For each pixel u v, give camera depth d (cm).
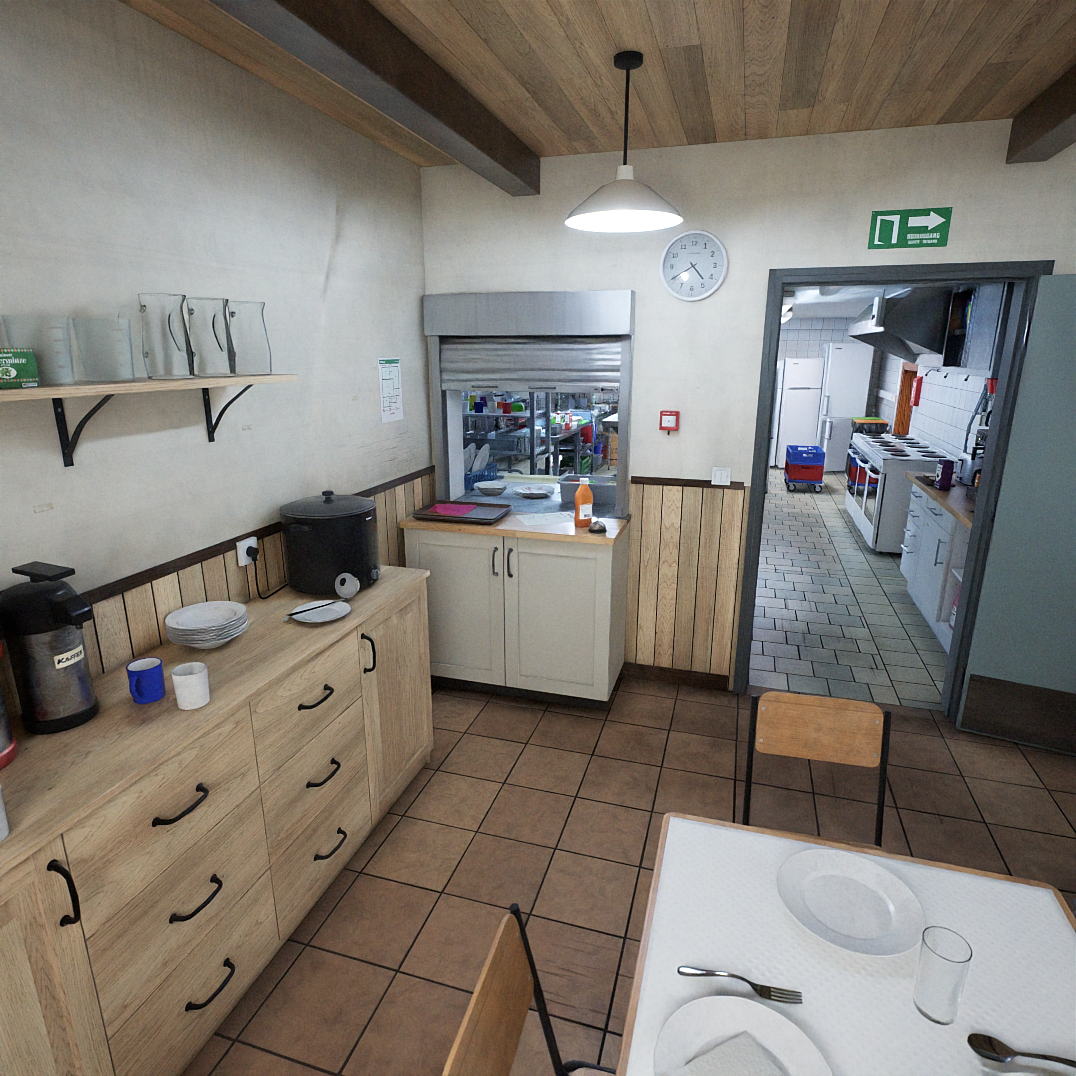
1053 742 300.4
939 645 410.6
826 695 351.4
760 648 406.4
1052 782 280.9
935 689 357.4
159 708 166.7
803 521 706.6
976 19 183.2
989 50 202.2
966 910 124.2
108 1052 142.2
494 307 326.0
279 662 191.2
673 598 351.4
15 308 155.5
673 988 109.0
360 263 289.1
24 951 122.9
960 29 189.1
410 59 195.5
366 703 234.0
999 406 297.9
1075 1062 96.7
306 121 248.1
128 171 180.3
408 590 257.8
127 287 182.8
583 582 315.0
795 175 287.5
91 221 171.5
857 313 899.7
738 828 145.5
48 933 127.2
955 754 300.1
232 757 171.4
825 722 184.5
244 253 223.4
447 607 340.0
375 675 239.0
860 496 677.9
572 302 314.7
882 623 443.6
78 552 175.1
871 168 279.0
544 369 334.1
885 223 282.3
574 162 311.6
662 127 272.5
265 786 184.9
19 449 158.8
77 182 167.2
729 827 145.8
